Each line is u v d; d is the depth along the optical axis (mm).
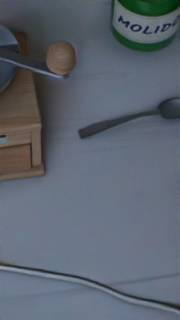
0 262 827
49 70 753
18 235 844
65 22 992
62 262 830
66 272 825
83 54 968
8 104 808
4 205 861
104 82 949
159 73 959
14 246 837
